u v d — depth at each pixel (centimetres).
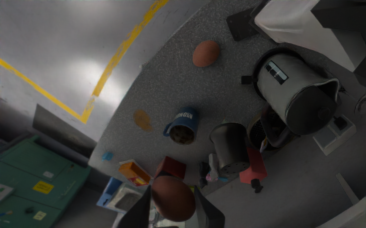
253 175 46.7
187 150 47.7
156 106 35.8
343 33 7.1
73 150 90.6
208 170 51.8
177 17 87.1
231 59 37.6
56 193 60.4
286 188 49.9
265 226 42.7
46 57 49.3
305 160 54.1
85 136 92.2
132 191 54.4
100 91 84.1
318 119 28.0
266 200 50.3
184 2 83.4
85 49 64.2
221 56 36.3
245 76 37.4
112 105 94.8
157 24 83.3
